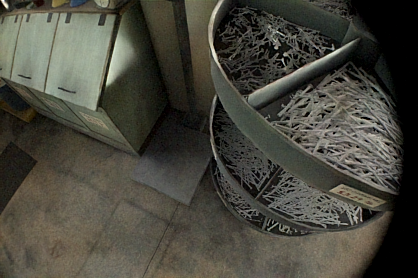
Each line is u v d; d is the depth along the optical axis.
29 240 1.352
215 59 0.353
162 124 1.575
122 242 1.265
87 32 0.932
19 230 1.400
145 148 1.556
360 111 0.311
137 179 1.389
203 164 1.366
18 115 1.957
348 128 0.295
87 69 0.952
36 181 1.583
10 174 1.656
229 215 1.246
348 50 0.333
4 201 1.535
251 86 0.362
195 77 1.261
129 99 1.161
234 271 1.095
